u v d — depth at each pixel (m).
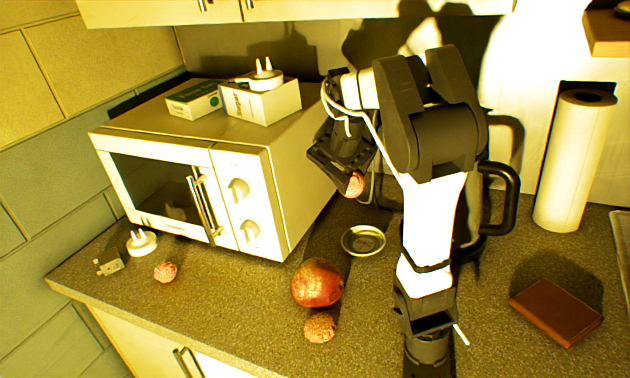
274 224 0.757
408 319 0.556
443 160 0.411
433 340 0.560
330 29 0.915
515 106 0.834
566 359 0.586
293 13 0.619
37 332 0.893
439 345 0.569
